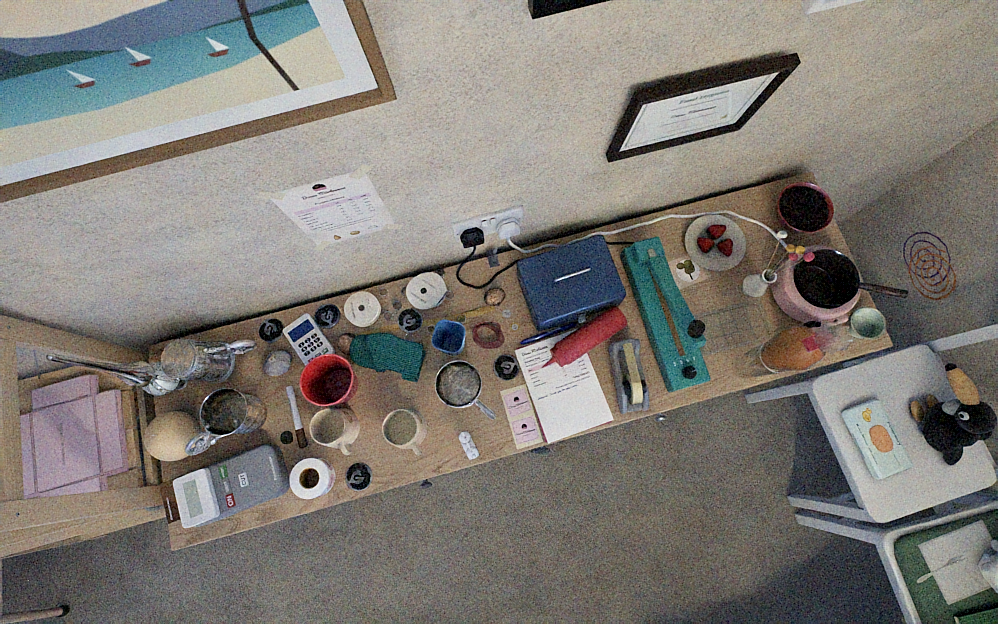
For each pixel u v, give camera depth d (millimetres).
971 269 1464
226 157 669
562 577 1783
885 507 1401
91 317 999
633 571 1785
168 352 1057
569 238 1223
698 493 1844
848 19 747
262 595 1780
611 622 1749
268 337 1168
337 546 1814
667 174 1088
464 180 887
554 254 1131
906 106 1087
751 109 880
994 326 1331
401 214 941
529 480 1860
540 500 1843
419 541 1815
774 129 1022
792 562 1787
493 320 1178
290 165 720
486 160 845
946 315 1580
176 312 1082
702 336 1001
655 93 747
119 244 791
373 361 1137
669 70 748
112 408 1125
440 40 581
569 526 1822
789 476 1854
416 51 587
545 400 1120
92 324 1029
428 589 1779
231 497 1053
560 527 1822
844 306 1097
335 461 1108
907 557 1350
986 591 1329
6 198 607
